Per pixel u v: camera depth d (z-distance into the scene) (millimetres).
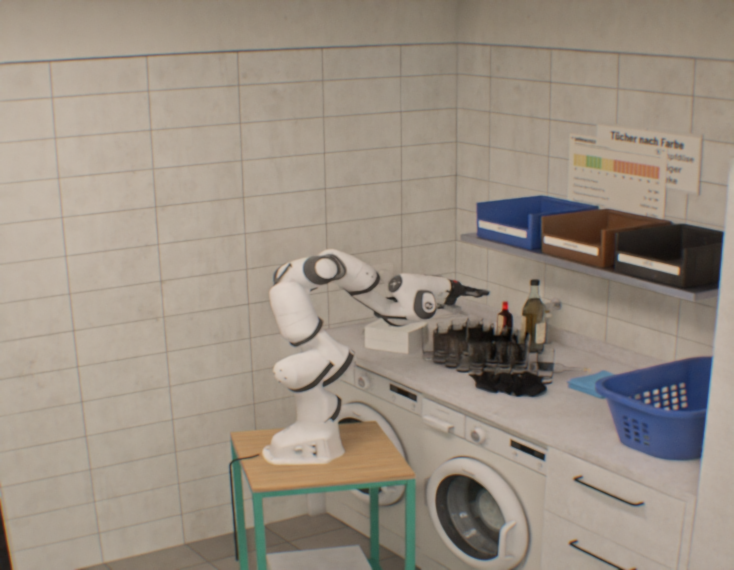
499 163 4327
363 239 4407
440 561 4002
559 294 4215
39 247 3768
